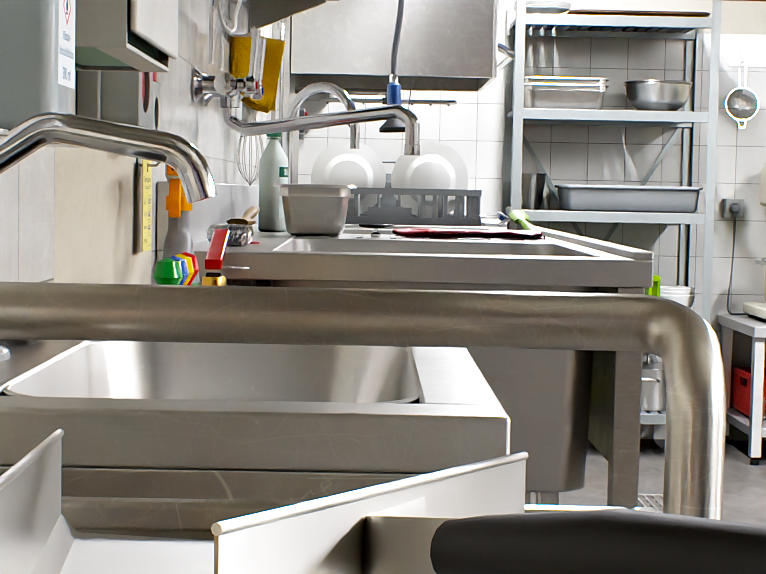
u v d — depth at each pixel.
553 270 2.179
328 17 4.602
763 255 6.110
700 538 0.350
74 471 0.761
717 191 6.091
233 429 0.760
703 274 5.657
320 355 1.134
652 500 4.956
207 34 2.803
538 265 2.178
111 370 1.110
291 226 2.934
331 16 4.602
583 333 0.647
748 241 6.106
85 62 1.373
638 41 6.049
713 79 5.609
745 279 6.116
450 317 0.645
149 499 0.630
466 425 0.761
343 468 0.762
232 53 3.237
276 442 0.761
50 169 1.448
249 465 0.761
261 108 3.283
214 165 2.975
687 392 0.615
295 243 2.832
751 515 4.718
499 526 0.400
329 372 1.133
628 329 0.647
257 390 1.132
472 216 4.306
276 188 3.184
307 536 0.418
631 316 0.647
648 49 6.051
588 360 2.282
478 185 6.082
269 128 2.624
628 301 0.650
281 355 1.134
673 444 0.619
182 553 0.583
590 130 6.071
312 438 0.761
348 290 0.654
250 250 2.238
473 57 4.613
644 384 5.769
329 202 2.923
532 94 5.717
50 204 1.451
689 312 0.644
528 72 6.054
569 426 2.276
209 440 0.760
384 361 1.116
